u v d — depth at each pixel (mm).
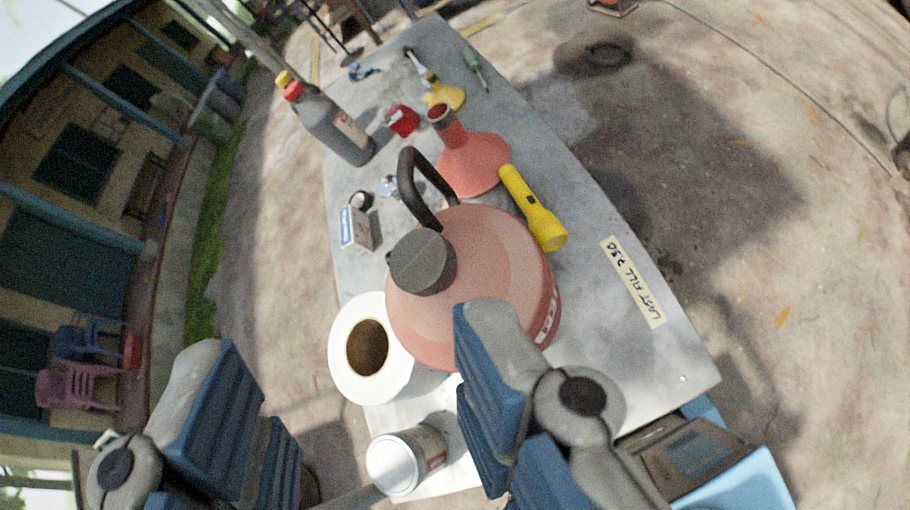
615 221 402
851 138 742
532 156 492
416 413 419
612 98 1312
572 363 364
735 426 717
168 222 2599
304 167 2187
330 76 2683
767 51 1031
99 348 1973
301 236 1883
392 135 660
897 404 408
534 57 1614
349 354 381
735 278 872
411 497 374
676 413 819
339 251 597
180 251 2658
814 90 872
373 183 626
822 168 798
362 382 351
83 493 752
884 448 383
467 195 503
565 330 381
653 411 305
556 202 447
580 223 421
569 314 386
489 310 60
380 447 330
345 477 1185
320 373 1440
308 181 2083
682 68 1207
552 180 462
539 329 264
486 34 1888
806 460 550
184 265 2648
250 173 2681
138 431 1471
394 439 326
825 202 767
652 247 1035
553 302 296
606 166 1213
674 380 307
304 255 1801
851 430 494
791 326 730
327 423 1322
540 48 1625
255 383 55
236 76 4856
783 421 643
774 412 670
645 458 570
